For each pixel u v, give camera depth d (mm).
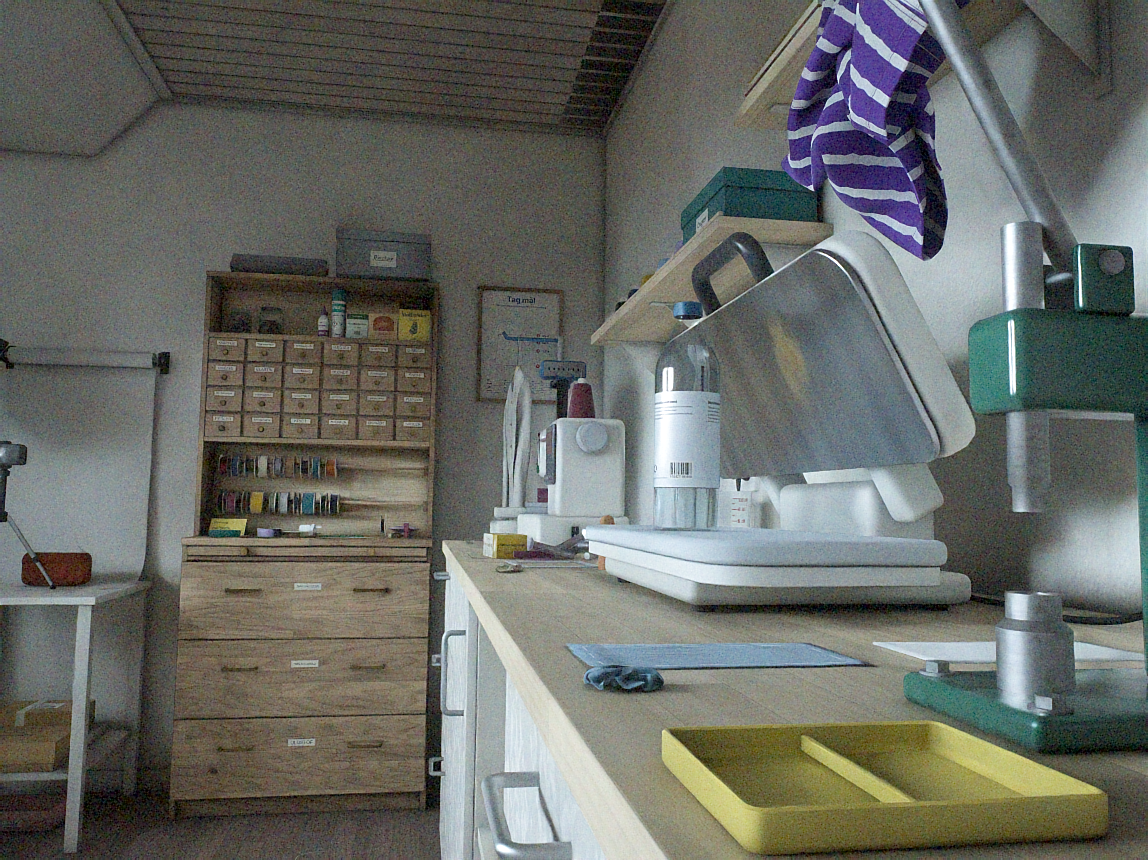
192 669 2874
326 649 2946
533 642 672
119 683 3162
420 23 2826
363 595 2979
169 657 3196
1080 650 662
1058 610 430
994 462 1118
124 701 3160
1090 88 974
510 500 2917
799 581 772
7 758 2596
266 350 3150
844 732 369
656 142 2823
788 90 1296
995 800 275
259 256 3222
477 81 3208
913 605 975
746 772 337
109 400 3210
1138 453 474
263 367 3142
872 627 786
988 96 454
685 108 2514
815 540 780
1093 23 956
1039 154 1052
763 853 262
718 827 287
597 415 3526
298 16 2796
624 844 305
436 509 3393
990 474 1125
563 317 3538
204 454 3108
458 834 1543
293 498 3295
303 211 3409
